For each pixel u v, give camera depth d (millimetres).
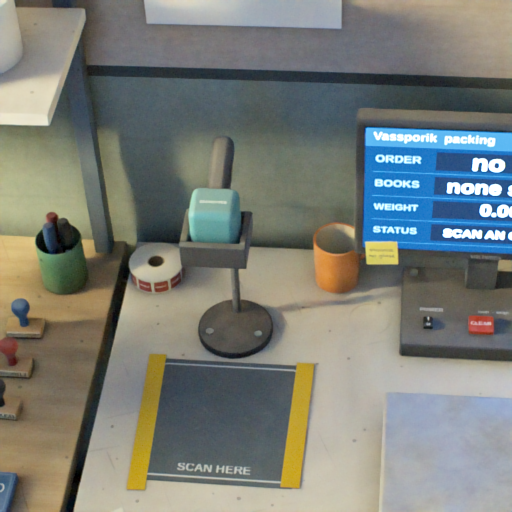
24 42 1883
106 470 1977
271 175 2211
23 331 2159
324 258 2161
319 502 1920
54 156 2234
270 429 2017
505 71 2006
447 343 2085
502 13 1931
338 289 2205
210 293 2230
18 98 1790
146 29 2024
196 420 2036
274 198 2248
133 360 2131
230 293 2228
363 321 2170
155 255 2256
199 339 2157
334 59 2026
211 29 2011
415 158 1937
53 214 2183
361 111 1911
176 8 1980
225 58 2047
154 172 2235
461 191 1973
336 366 2104
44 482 1966
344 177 2196
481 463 1895
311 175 2201
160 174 2237
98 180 2187
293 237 2309
